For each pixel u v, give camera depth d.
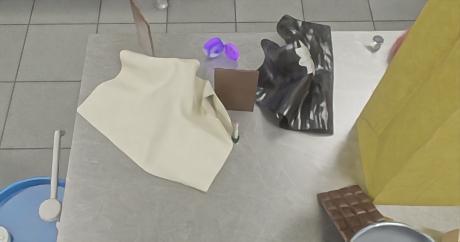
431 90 0.512
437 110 0.498
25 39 1.891
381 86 0.664
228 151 0.737
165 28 1.920
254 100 0.762
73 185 0.730
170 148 0.725
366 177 0.730
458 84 0.456
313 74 0.751
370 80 0.828
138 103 0.802
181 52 0.858
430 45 0.516
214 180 0.734
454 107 0.465
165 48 0.863
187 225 0.699
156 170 0.729
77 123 0.785
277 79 0.814
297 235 0.691
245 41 0.871
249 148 0.762
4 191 1.112
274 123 0.785
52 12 1.962
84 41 1.886
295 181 0.733
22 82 1.788
